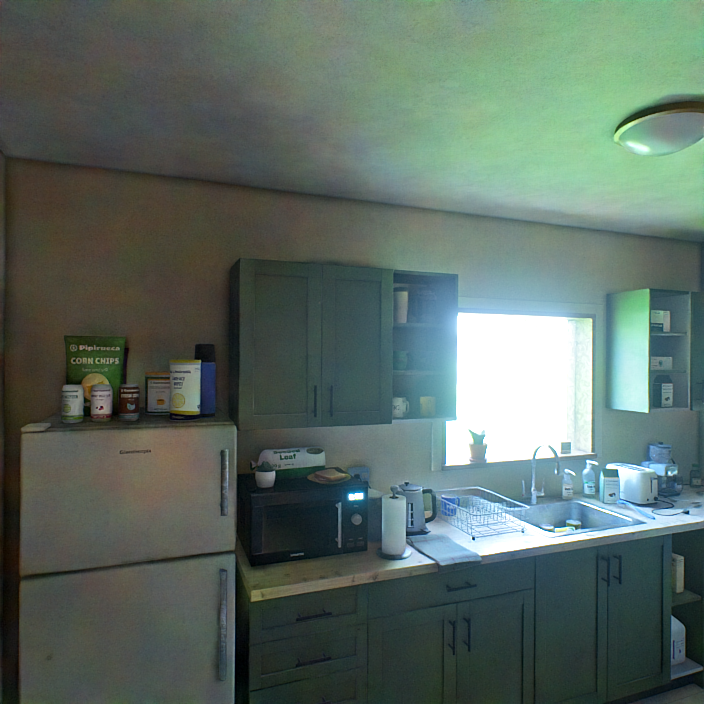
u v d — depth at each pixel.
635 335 3.035
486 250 2.917
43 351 2.138
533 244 3.034
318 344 2.228
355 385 2.298
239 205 2.424
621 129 1.739
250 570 1.980
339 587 1.954
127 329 2.252
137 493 1.562
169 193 2.313
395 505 2.112
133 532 1.558
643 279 3.351
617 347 3.154
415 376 2.742
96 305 2.208
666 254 3.425
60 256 2.160
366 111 1.681
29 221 2.119
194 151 2.022
